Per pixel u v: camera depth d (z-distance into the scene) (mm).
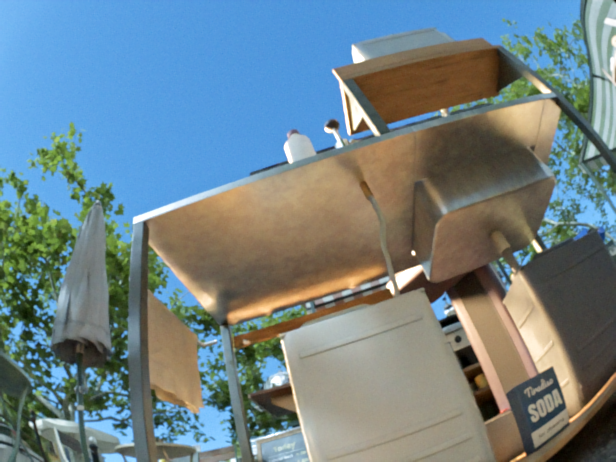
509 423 658
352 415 593
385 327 675
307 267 1056
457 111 2551
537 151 910
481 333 1521
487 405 2355
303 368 663
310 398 626
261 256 972
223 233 876
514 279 805
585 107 7739
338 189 855
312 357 673
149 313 801
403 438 549
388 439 552
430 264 978
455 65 980
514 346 1370
